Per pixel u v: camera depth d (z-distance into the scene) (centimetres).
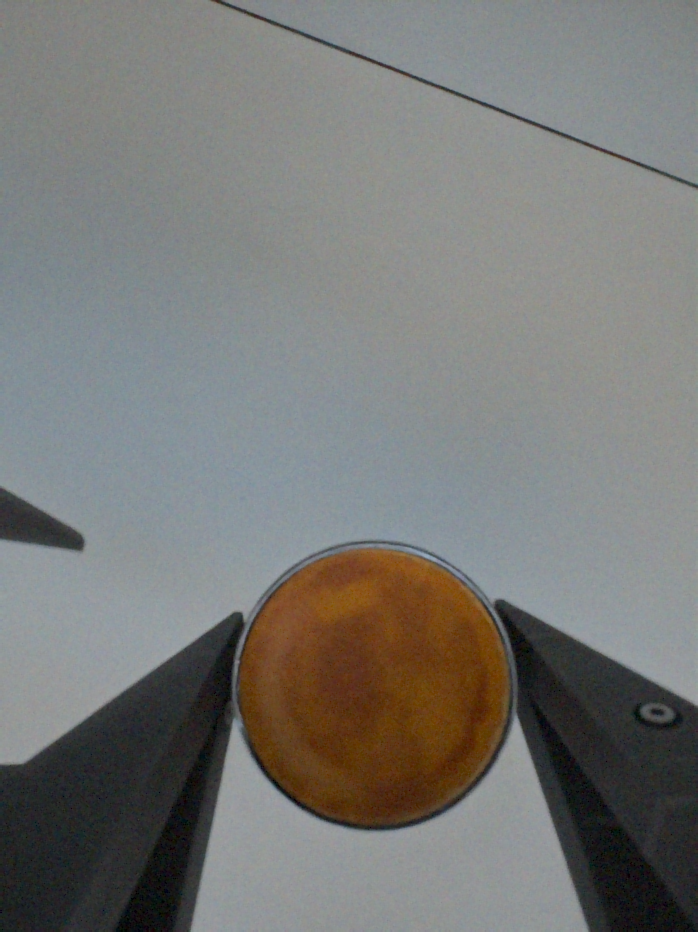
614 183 28.5
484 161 29.0
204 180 29.9
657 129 26.2
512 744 26.9
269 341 29.1
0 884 7.0
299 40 30.2
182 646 28.2
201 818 10.9
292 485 28.5
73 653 28.5
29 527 9.4
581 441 27.7
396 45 28.2
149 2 30.9
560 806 11.0
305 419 28.7
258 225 29.6
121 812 8.0
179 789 9.8
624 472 27.5
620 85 24.9
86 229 30.2
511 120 29.1
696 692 26.5
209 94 30.3
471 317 28.5
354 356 28.7
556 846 26.4
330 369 28.8
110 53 30.8
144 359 29.4
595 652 11.1
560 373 28.0
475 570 27.6
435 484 28.0
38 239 30.3
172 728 9.6
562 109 27.4
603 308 28.1
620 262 28.2
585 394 27.9
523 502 27.7
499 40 25.4
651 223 28.3
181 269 29.7
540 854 26.4
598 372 27.9
